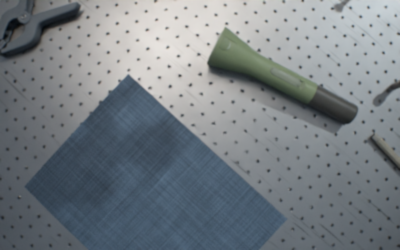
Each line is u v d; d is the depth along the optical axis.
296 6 0.710
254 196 0.686
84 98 0.702
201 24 0.709
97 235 0.683
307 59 0.703
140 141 0.694
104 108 0.699
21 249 0.684
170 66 0.712
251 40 0.706
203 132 0.696
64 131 0.698
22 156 0.696
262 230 0.681
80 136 0.696
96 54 0.707
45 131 0.699
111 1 0.714
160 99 0.700
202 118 0.697
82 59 0.707
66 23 0.712
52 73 0.706
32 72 0.706
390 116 0.694
